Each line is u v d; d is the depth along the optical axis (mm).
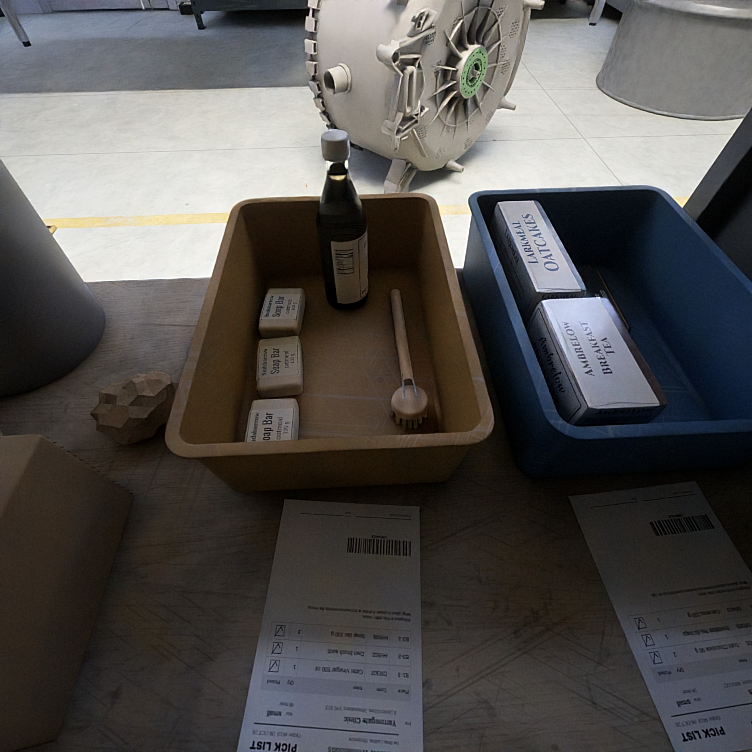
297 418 463
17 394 511
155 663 342
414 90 864
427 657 342
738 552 390
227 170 1225
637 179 1171
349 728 315
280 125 1417
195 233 1028
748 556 388
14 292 431
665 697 325
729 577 377
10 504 279
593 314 401
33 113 1501
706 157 1247
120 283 638
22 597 286
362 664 340
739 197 564
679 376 512
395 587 374
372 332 563
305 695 328
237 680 334
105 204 1115
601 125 1393
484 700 325
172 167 1240
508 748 308
